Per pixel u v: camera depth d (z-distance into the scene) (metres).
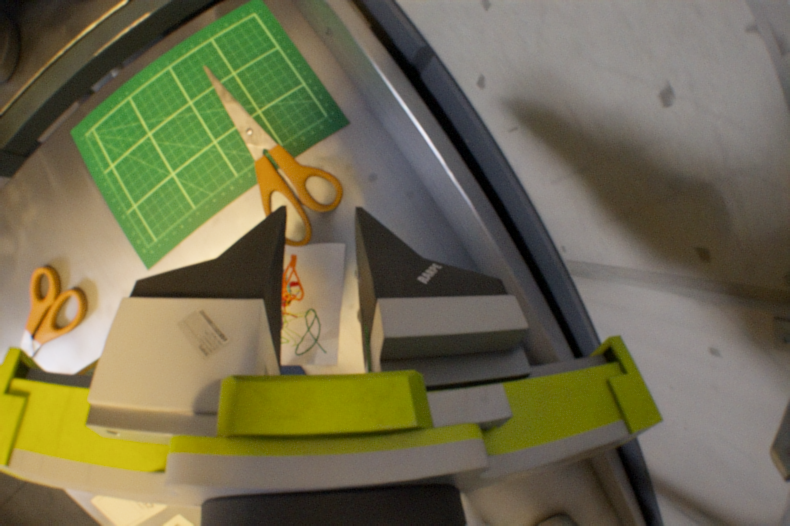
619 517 0.483
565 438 0.075
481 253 0.323
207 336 0.067
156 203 0.274
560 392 0.085
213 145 0.283
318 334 0.325
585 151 0.171
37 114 0.231
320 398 0.051
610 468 0.367
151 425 0.052
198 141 0.278
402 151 0.325
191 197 0.282
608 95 0.133
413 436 0.052
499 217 0.314
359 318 0.111
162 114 0.266
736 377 0.146
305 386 0.052
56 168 0.241
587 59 0.129
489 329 0.082
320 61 0.301
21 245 0.235
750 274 0.112
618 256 0.199
